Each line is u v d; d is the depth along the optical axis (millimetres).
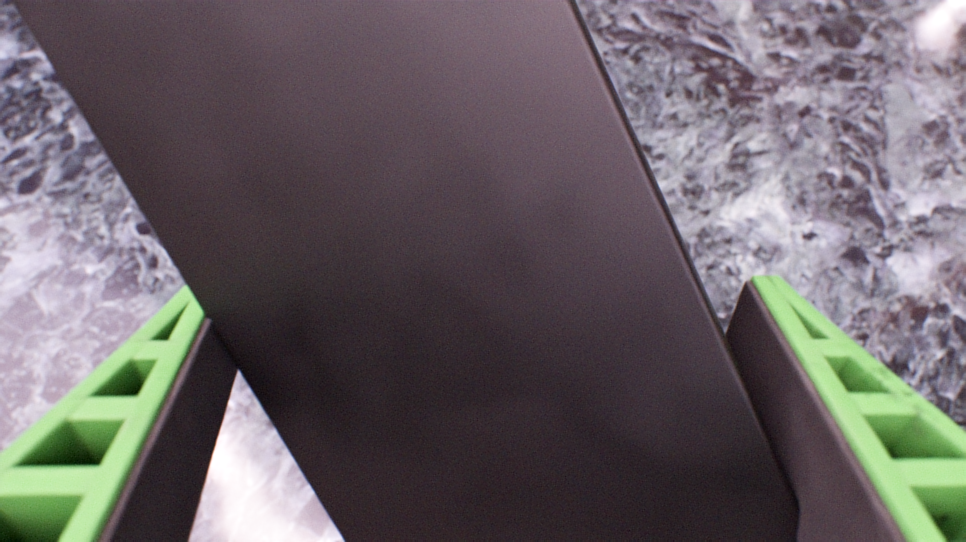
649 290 78
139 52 81
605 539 89
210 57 79
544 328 82
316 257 84
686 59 589
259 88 79
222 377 94
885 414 77
